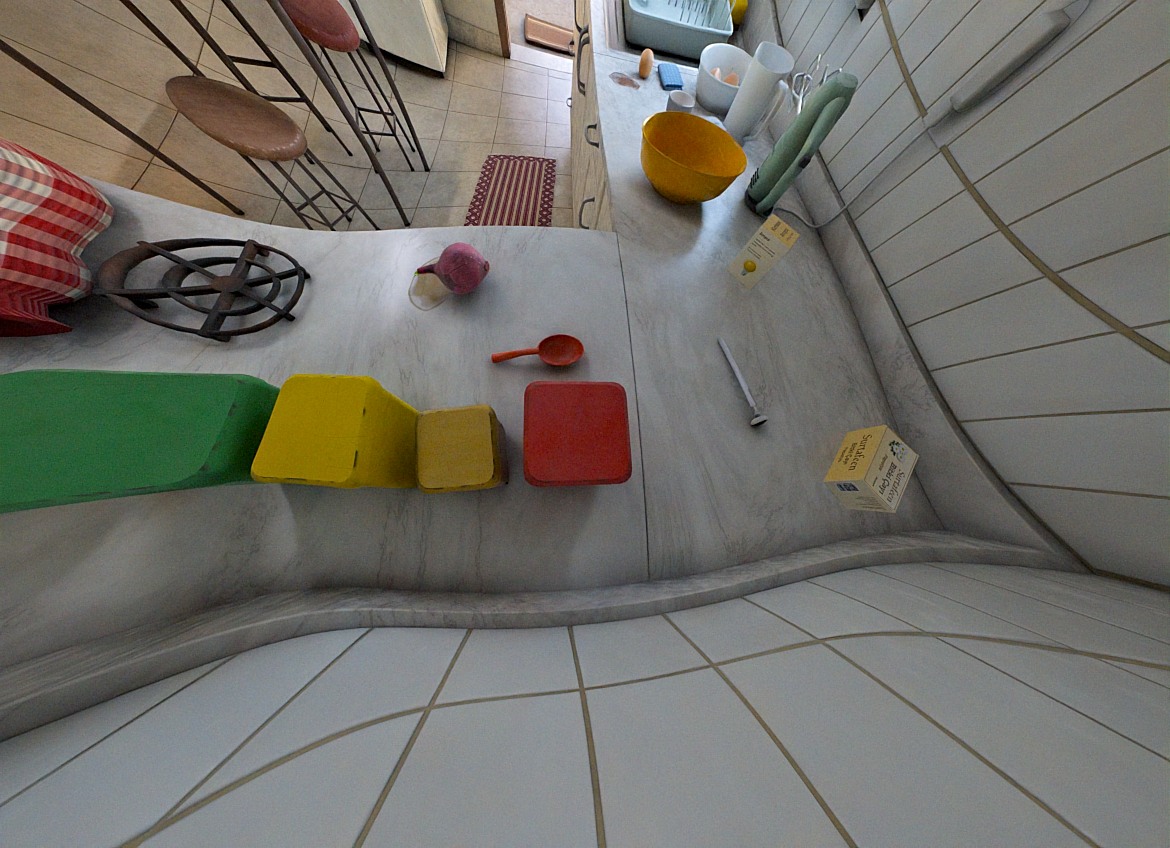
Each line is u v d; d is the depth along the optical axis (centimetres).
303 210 143.8
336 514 29.6
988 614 23.2
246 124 97.1
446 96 193.7
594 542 33.5
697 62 78.8
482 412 26.5
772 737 12.3
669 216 51.8
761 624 21.3
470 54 213.6
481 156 177.1
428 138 176.7
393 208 153.0
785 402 43.1
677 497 36.3
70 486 17.0
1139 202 33.9
